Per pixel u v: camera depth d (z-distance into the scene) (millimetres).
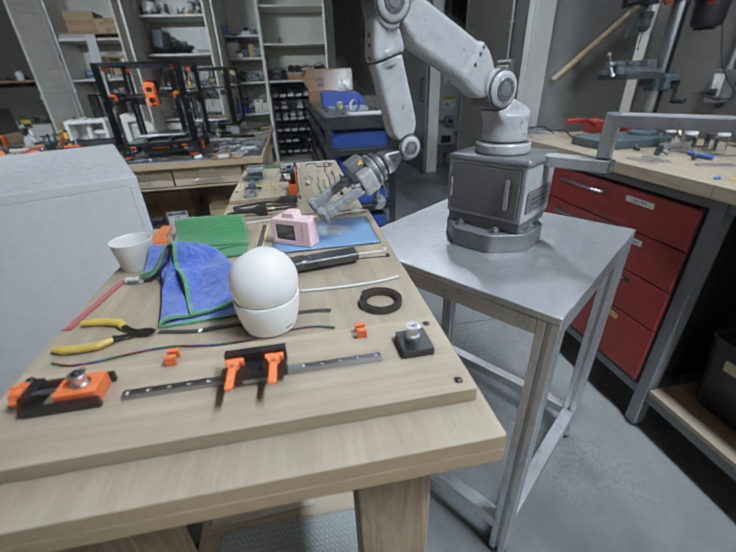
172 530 484
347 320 515
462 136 3839
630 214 1252
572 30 2616
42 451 325
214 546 792
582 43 2668
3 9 4799
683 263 1101
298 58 5621
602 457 1260
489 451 348
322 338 452
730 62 1422
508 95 772
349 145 2659
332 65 5054
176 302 547
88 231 1159
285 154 6210
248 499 317
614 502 1128
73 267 1170
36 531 288
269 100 5306
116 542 386
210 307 536
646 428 1355
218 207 2662
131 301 584
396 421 360
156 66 2580
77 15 4589
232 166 2437
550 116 2871
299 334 491
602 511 1107
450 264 839
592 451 1282
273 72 5388
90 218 1150
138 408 364
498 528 968
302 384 385
